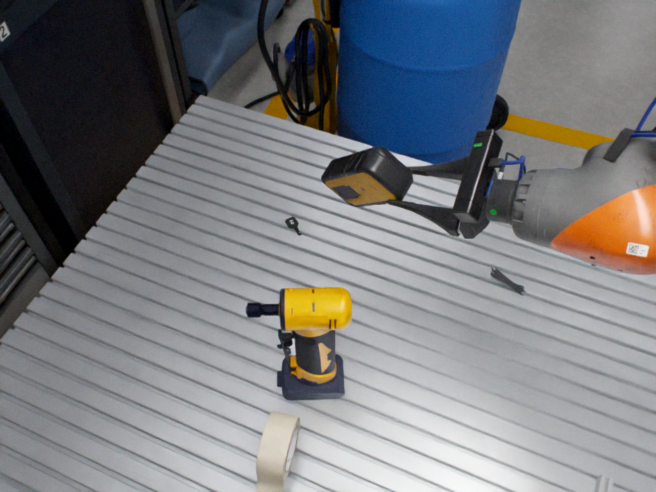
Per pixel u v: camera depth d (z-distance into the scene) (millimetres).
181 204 1313
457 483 972
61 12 1525
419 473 981
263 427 1027
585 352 1105
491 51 1691
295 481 975
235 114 1480
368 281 1196
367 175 900
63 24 1544
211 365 1095
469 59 1670
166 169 1373
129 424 1032
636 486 968
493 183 839
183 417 1037
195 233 1267
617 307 1164
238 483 974
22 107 1477
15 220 1590
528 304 1164
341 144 1417
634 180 726
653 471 982
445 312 1155
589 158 783
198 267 1217
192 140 1438
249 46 2529
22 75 1463
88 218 1889
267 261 1225
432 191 1331
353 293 1180
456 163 891
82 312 1165
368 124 1919
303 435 1018
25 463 994
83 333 1135
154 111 2074
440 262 1222
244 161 1386
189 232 1268
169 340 1123
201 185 1361
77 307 1164
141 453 1002
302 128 1448
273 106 2561
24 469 988
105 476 981
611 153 752
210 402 1053
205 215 1302
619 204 722
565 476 978
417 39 1615
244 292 1182
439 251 1237
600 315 1149
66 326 1145
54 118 1613
